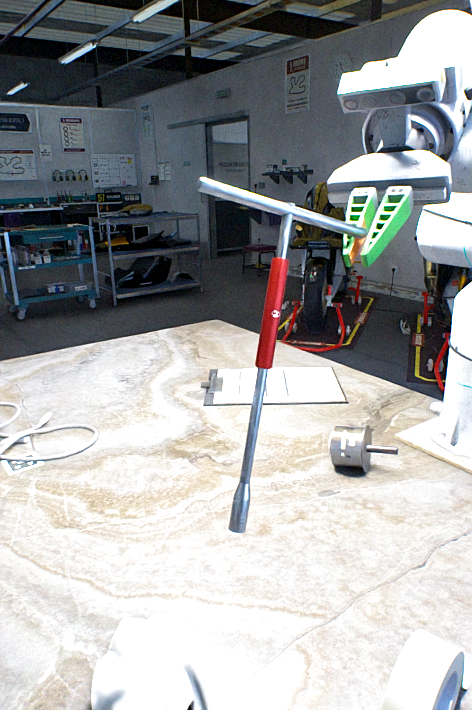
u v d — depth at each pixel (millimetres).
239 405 1151
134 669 496
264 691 511
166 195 9917
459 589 629
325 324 4577
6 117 8975
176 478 877
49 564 688
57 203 9587
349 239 467
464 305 863
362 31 5682
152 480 873
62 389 1265
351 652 550
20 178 9328
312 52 6308
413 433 989
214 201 8809
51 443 1005
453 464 892
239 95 7583
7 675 534
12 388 1279
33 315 5562
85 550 712
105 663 534
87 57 11258
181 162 9103
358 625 583
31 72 12446
